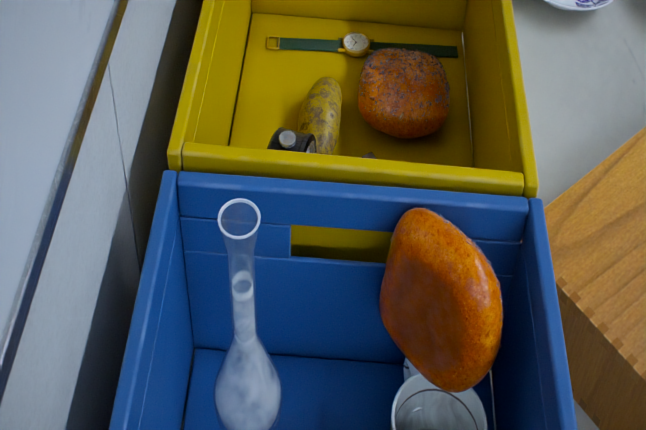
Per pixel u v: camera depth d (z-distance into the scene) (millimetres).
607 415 670
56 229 489
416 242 570
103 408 611
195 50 690
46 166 435
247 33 977
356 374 698
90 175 552
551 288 551
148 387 536
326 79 877
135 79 659
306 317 680
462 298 552
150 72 710
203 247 637
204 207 612
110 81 593
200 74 682
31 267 411
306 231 667
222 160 618
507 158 683
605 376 657
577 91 952
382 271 641
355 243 671
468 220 604
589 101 942
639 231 710
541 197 847
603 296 666
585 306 659
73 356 533
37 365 466
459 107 906
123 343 663
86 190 545
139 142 684
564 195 733
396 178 615
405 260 580
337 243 673
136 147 675
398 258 585
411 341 602
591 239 702
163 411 589
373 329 684
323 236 669
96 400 591
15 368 432
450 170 615
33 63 408
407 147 865
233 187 599
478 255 558
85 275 552
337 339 694
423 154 860
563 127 913
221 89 800
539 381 544
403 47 962
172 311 609
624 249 697
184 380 674
